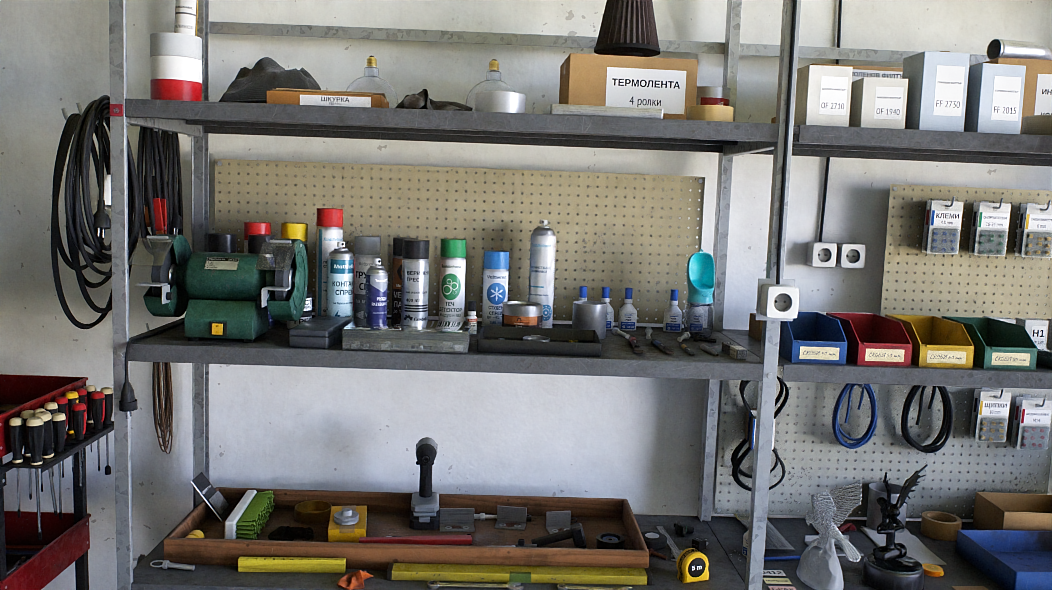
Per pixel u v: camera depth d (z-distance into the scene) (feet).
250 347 6.153
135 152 7.879
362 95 6.246
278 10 7.780
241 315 6.318
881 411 8.036
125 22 5.902
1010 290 7.946
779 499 8.100
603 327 7.091
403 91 7.883
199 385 7.756
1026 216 7.701
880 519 7.809
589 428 8.258
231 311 6.330
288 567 6.587
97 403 7.255
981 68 6.188
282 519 7.581
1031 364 6.378
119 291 6.068
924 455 8.091
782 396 7.996
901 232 7.863
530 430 8.245
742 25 7.897
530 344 6.267
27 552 7.484
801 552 7.336
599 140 7.594
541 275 7.474
